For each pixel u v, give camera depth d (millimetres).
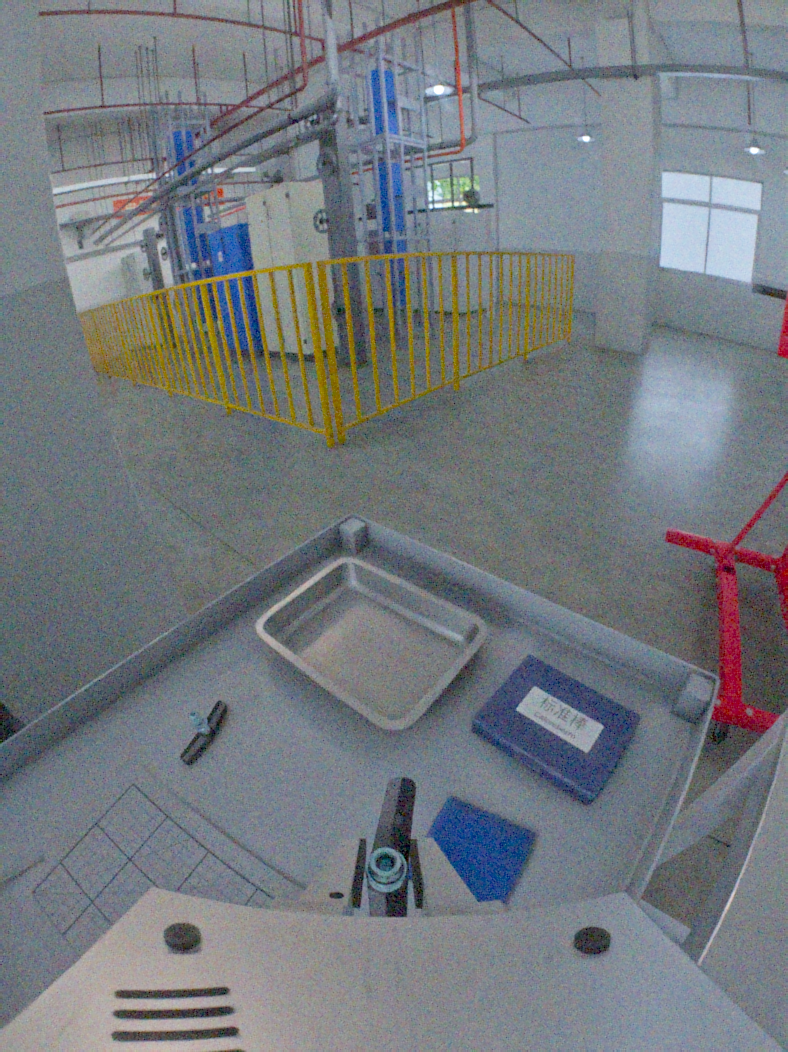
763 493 1977
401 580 475
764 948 142
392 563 547
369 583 500
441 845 269
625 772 299
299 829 286
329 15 1852
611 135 3357
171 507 2243
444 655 422
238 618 480
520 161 6586
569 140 5792
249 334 2723
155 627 1142
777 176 3930
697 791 862
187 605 1601
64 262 659
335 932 54
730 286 5440
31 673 869
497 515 1969
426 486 2224
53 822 268
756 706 1018
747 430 2700
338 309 3969
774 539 1648
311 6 2786
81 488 869
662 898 668
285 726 366
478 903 73
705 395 3356
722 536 1707
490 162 6855
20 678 846
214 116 6217
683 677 340
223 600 456
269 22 3257
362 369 4244
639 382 3626
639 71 2634
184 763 332
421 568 529
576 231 6739
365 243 4549
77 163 5328
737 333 5744
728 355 4885
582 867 243
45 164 531
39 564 833
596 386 3509
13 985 142
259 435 2980
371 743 349
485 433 2734
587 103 5060
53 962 169
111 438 893
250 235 4277
